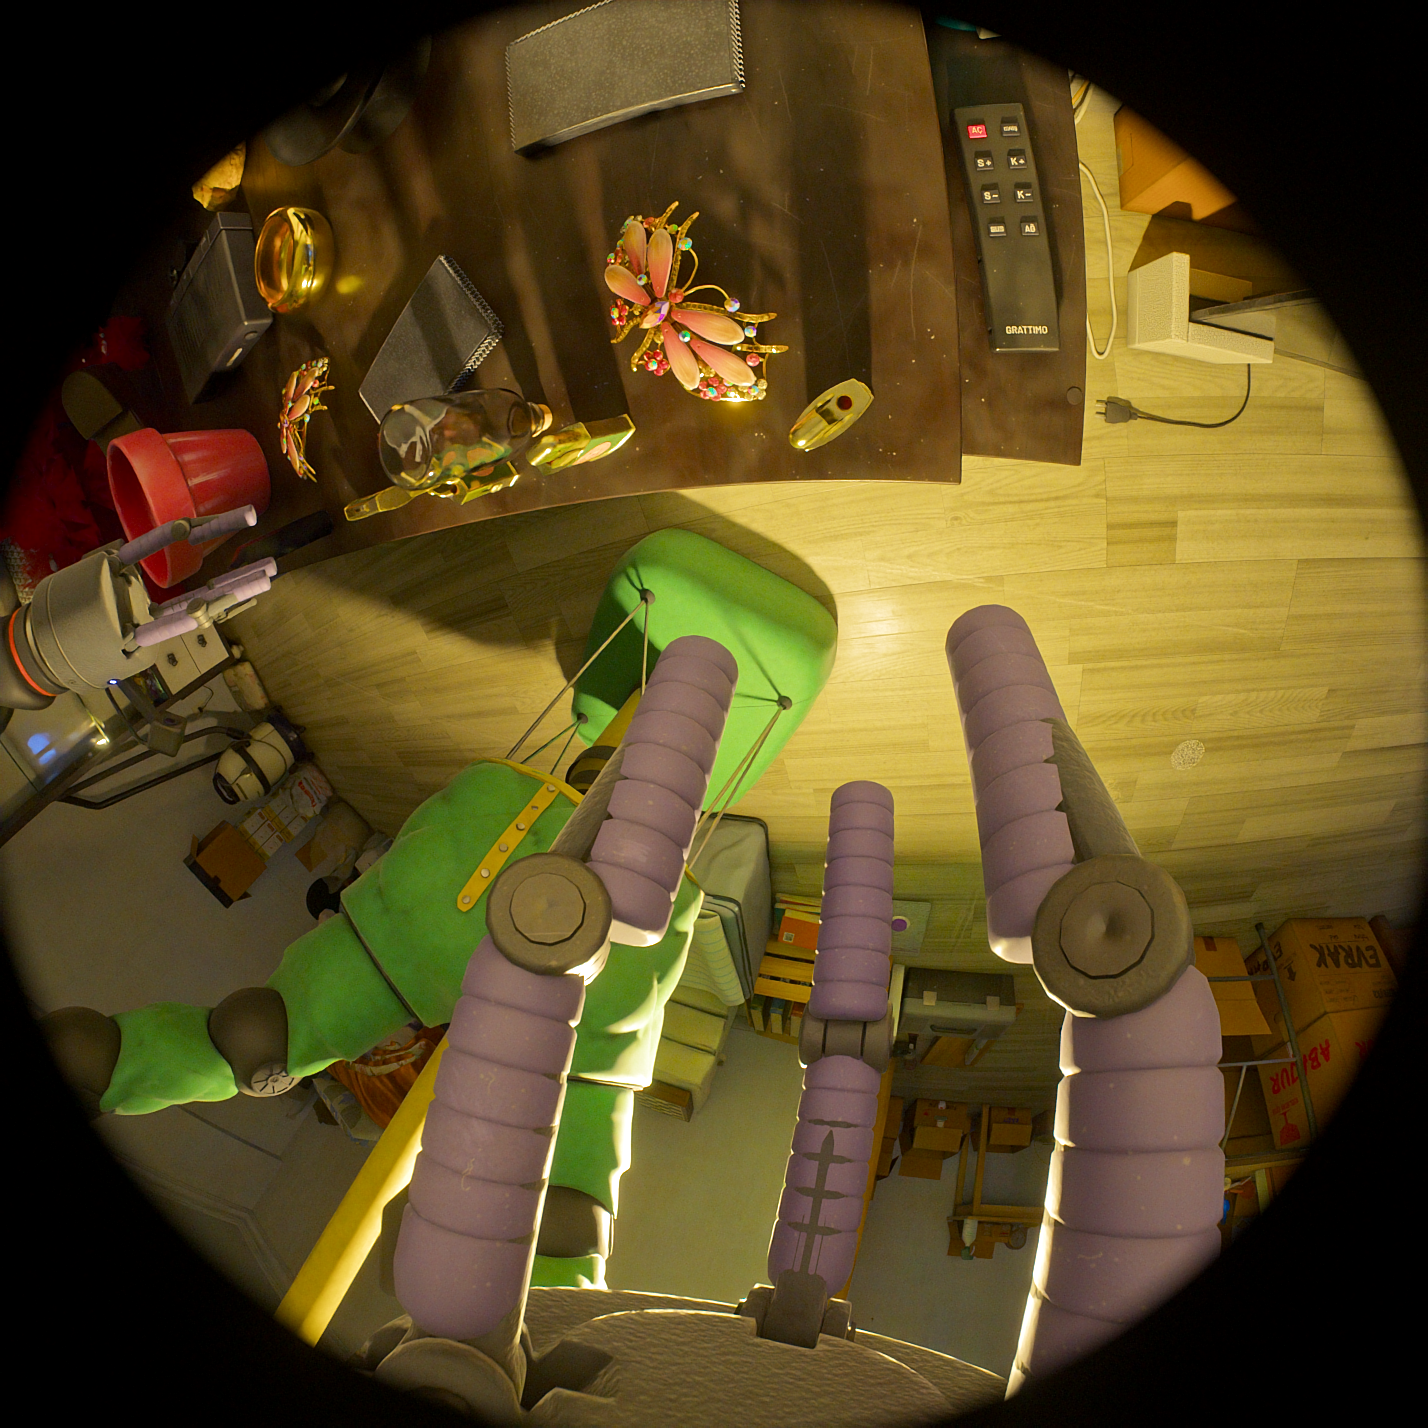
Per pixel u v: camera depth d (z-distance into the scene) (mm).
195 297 196
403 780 1950
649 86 113
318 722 1999
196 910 1785
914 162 117
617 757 67
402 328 213
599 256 177
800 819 1273
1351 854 687
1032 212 169
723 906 1102
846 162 125
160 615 214
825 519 824
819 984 78
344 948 385
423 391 236
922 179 121
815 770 1162
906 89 96
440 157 149
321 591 1412
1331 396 334
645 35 96
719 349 178
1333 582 476
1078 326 212
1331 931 768
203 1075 244
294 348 243
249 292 200
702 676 75
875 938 79
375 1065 1479
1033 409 258
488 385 234
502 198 163
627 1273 1251
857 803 97
